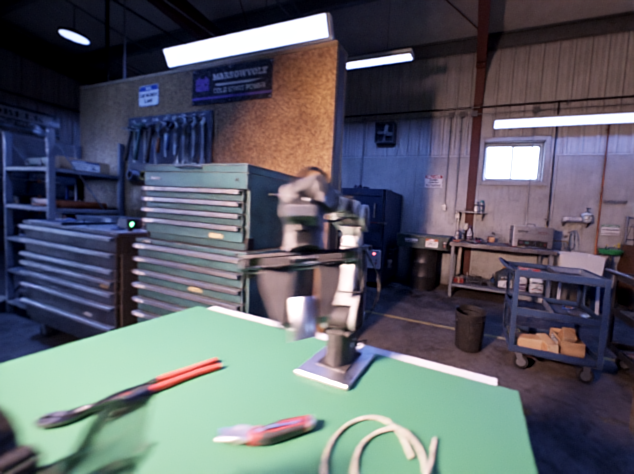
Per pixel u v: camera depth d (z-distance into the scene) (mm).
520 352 1920
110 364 575
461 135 4252
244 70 1905
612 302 2079
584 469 1166
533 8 3451
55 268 1712
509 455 414
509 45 3917
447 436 443
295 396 514
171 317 832
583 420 1467
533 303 2184
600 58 3612
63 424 410
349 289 628
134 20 4345
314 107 1723
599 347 1755
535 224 3924
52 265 1770
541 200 3887
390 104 4635
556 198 3823
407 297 3543
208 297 1317
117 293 1538
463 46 4121
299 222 283
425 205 4465
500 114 4051
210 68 2016
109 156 2490
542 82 3851
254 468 366
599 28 3539
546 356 1864
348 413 479
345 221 633
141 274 1446
